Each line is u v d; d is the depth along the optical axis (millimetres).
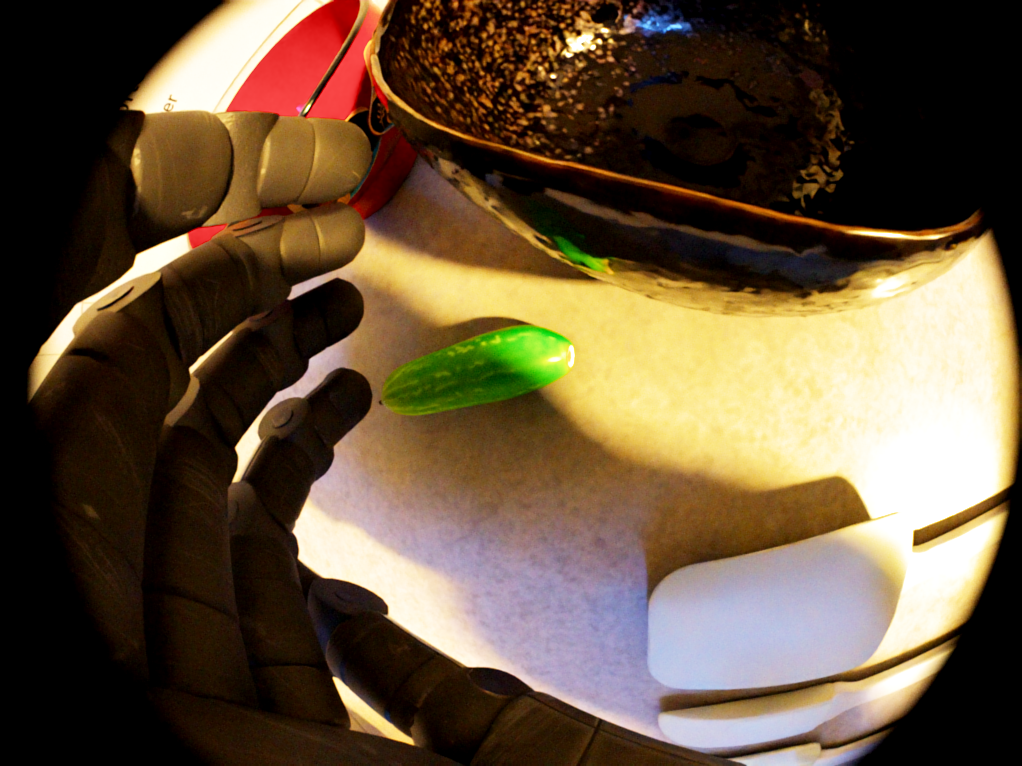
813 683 79
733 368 94
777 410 89
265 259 64
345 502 155
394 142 101
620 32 72
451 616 137
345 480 153
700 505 99
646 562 106
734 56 63
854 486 79
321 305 96
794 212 67
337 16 73
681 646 88
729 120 74
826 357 82
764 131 69
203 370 65
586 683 116
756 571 79
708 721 86
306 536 172
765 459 91
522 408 119
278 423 95
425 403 107
